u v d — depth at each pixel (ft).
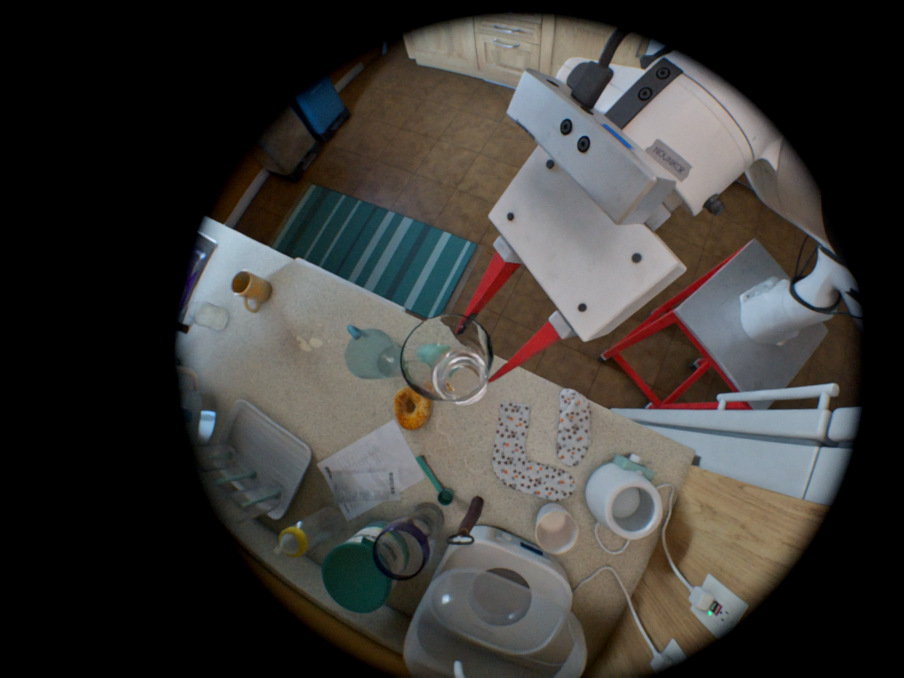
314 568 1.921
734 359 2.569
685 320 2.623
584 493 2.097
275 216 5.752
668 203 0.575
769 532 1.223
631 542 2.041
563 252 0.678
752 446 1.707
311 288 2.334
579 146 0.403
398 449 2.137
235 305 2.312
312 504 2.065
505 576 1.863
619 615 1.952
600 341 5.340
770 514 1.273
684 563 1.672
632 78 0.479
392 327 2.283
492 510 2.076
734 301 2.656
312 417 2.169
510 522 2.064
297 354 2.246
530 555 1.806
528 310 5.426
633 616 1.825
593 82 0.379
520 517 2.069
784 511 1.200
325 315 2.297
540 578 1.779
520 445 2.136
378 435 2.152
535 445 2.149
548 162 0.649
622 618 1.920
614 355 4.622
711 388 5.214
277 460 2.094
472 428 2.166
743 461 1.724
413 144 6.015
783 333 2.343
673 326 5.392
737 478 1.706
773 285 2.484
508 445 2.136
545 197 0.677
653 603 1.723
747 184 5.872
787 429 1.495
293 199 5.815
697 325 2.616
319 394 2.198
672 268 0.557
